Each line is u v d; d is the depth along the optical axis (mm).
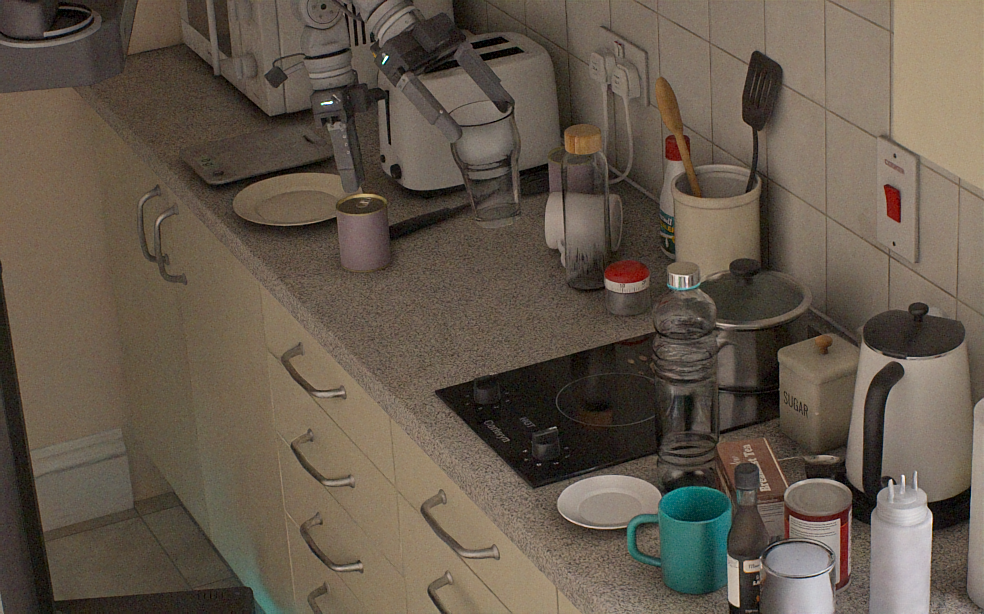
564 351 3331
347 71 3528
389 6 3205
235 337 3961
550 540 2894
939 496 2853
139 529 4775
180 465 4504
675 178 3428
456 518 3203
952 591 2739
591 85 3888
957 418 2834
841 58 3176
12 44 3219
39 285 4614
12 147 4488
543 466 3041
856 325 3304
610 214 3561
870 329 2845
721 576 2766
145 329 4503
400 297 3513
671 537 2744
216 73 4220
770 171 3423
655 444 3074
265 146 4014
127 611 4052
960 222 3010
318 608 3757
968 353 3063
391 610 3550
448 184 3818
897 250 3145
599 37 3803
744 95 3398
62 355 4689
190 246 4082
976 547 2685
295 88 4142
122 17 3334
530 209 3766
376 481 3471
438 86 3754
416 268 3598
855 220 3242
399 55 3176
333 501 3682
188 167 4001
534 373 3265
